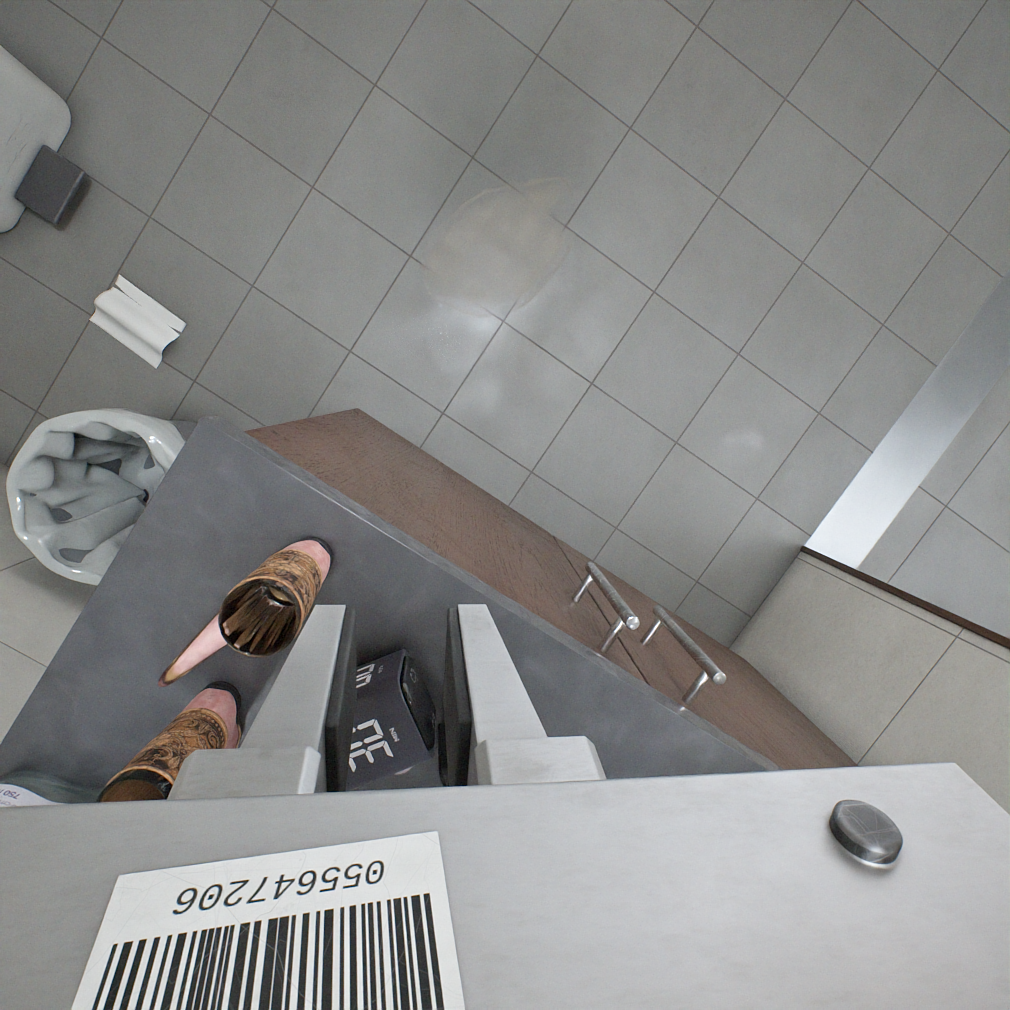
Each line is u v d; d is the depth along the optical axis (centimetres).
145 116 103.3
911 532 123.8
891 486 122.0
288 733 8.6
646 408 116.4
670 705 46.0
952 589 126.2
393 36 104.1
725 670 86.9
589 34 106.1
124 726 42.2
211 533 40.7
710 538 121.0
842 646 99.5
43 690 41.5
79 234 105.3
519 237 110.1
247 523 40.7
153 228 105.9
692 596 122.6
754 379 117.0
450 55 105.1
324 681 9.7
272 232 107.3
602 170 109.5
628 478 118.1
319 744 8.5
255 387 110.9
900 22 109.3
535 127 107.7
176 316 108.3
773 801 6.3
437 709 43.6
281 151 105.5
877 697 88.6
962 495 123.3
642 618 83.9
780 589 121.3
